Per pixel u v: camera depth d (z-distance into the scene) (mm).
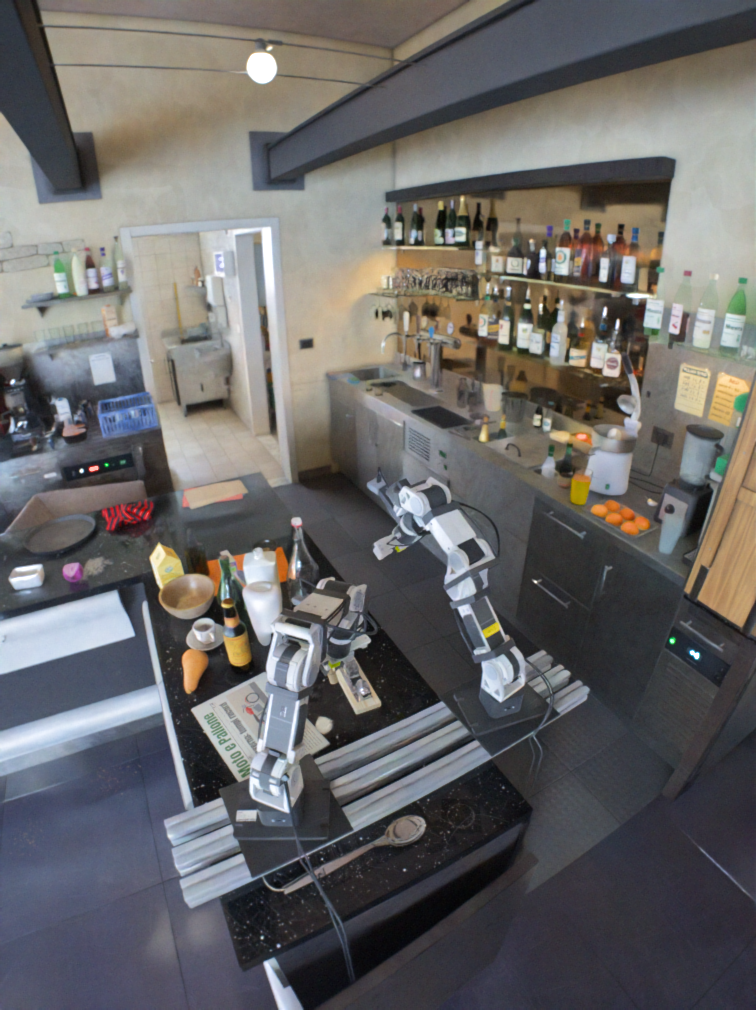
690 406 2110
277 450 5096
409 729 1101
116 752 2049
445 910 1027
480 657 1080
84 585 1625
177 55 2648
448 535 1065
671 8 844
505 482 2478
